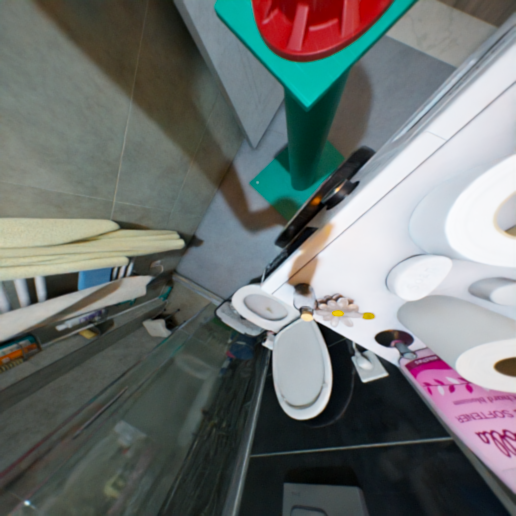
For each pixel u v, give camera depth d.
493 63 0.139
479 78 0.142
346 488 0.281
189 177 0.795
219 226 1.165
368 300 0.252
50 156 0.397
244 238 1.150
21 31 0.270
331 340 0.613
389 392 0.346
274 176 0.922
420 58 0.623
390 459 0.274
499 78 0.138
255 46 0.213
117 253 0.624
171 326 1.777
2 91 0.295
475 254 0.152
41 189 0.427
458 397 0.191
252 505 0.393
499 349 0.141
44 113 0.345
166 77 0.455
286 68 0.214
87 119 0.399
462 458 0.223
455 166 0.166
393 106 0.694
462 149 0.160
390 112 0.703
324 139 0.445
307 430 0.425
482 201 0.136
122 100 0.421
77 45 0.318
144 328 1.611
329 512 0.276
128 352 1.359
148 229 0.840
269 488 0.391
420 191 0.182
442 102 0.177
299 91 0.220
